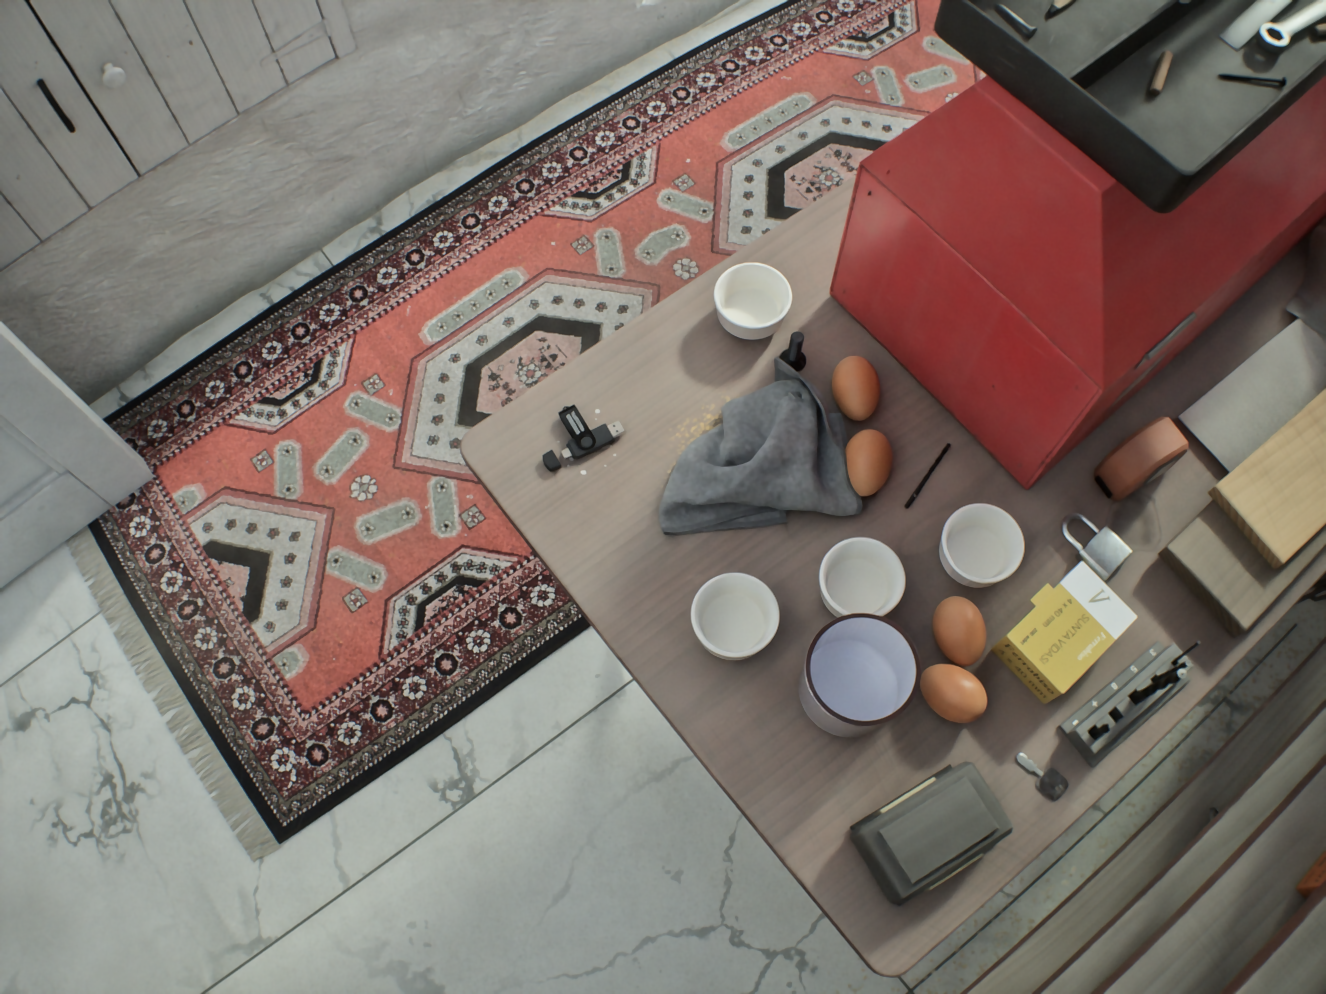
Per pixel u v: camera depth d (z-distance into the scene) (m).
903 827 0.804
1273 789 0.941
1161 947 0.737
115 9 1.247
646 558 0.939
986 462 0.972
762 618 0.910
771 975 1.474
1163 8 0.660
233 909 1.496
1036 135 0.661
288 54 1.501
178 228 1.628
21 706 1.597
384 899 1.507
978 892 0.838
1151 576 0.933
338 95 1.633
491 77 1.846
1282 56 0.689
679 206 1.918
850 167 1.952
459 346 1.816
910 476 0.966
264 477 1.731
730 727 0.887
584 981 1.470
